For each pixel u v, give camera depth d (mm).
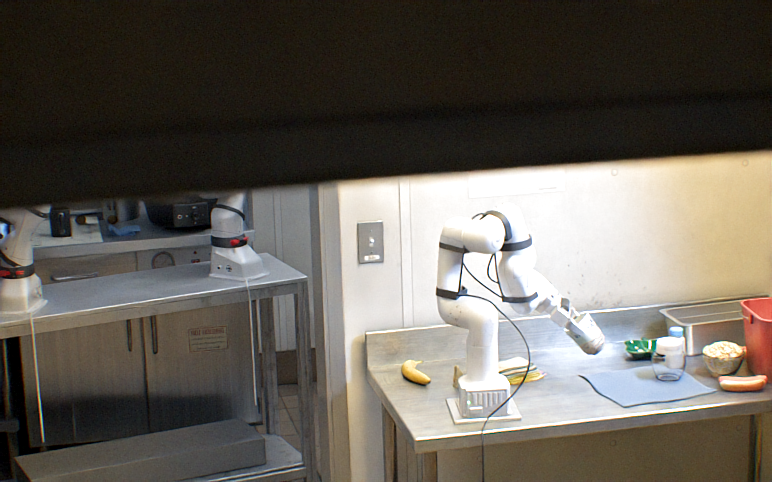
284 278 5997
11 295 5650
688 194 4969
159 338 6370
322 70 1473
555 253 4923
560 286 4951
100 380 6378
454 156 1508
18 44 1411
